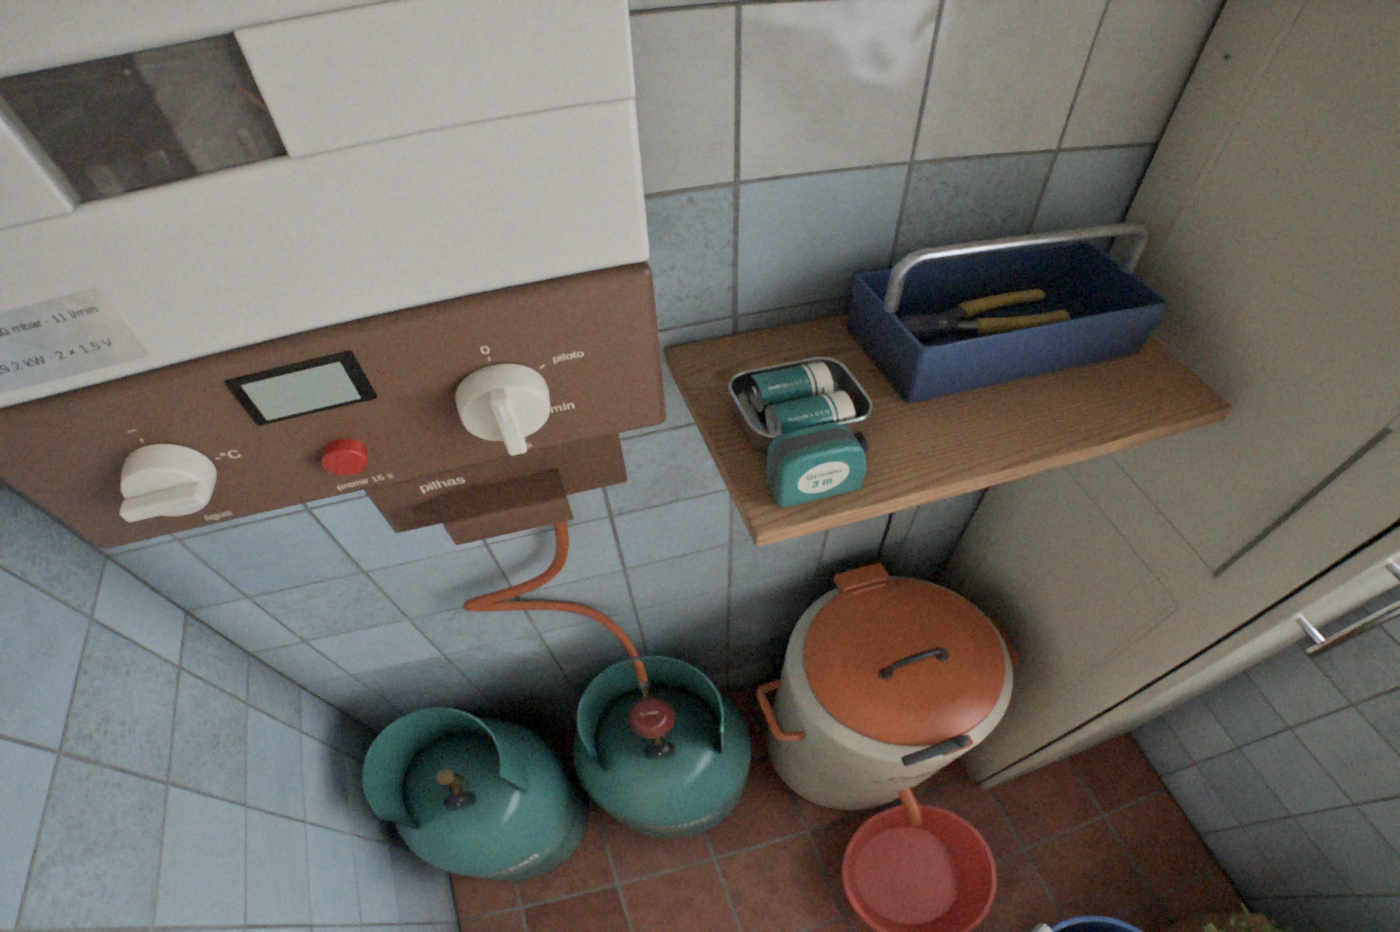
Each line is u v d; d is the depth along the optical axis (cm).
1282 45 44.7
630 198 27.5
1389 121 40.1
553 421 36.4
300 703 97.1
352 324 28.3
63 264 21.8
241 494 33.8
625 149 25.6
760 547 102.2
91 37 16.9
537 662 114.2
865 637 101.2
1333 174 44.6
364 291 27.2
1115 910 119.6
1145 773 138.1
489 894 126.2
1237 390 58.8
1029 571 101.5
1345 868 96.6
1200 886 121.2
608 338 32.9
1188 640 72.4
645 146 47.4
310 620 84.8
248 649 86.3
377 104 21.4
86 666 56.1
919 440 55.3
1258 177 50.2
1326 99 43.2
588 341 32.7
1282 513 57.2
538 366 33.0
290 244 24.5
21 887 42.3
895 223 59.6
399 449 34.7
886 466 53.6
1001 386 59.5
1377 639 85.1
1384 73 39.4
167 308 24.7
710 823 118.3
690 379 60.9
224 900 62.5
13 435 26.2
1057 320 64.1
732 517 93.0
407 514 40.2
